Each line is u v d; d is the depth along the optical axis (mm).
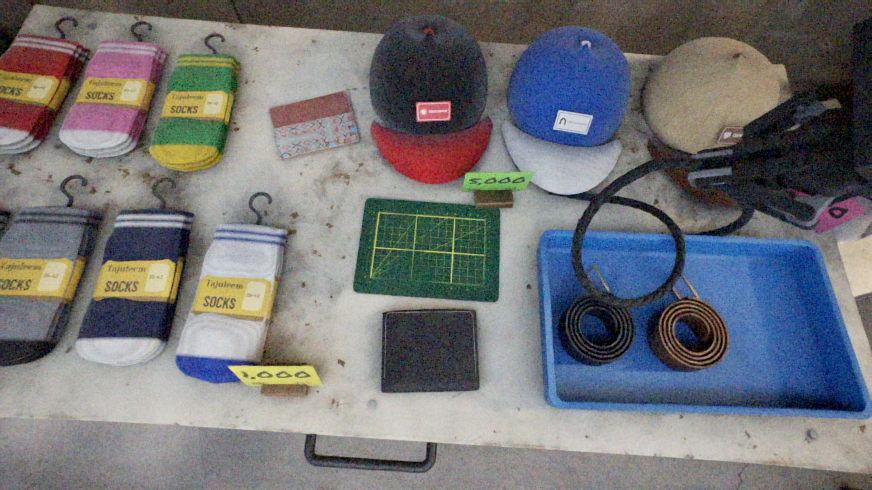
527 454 1173
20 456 1128
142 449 1142
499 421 515
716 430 521
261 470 1134
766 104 594
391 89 602
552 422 517
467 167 625
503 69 714
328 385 522
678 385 534
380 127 651
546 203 625
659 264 593
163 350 530
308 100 667
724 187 433
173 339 535
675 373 540
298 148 635
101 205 597
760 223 627
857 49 332
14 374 514
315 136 643
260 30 725
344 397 518
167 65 691
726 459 510
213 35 697
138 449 1142
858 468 513
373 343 543
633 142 670
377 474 1142
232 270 543
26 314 512
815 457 515
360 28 997
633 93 706
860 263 784
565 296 571
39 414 499
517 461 1166
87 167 618
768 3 887
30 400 504
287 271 573
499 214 612
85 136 602
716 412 485
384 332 531
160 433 1157
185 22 725
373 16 966
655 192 639
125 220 561
